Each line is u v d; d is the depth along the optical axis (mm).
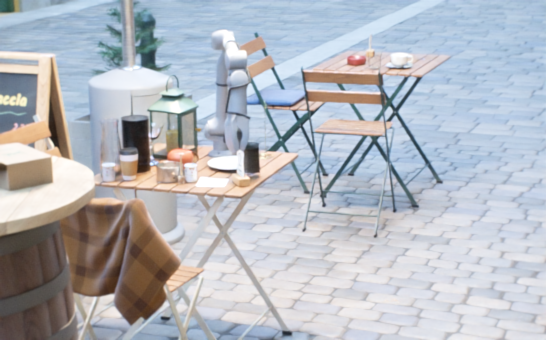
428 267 5539
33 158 3007
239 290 5282
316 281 5373
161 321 4955
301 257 5703
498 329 4823
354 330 4827
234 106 4231
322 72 5884
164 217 5868
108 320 4965
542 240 5906
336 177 6578
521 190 6743
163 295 3761
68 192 2956
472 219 6239
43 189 2985
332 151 7667
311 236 6005
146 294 3648
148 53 7495
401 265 5561
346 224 6174
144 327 4892
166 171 4249
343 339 4758
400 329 4849
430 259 5657
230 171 4406
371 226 6127
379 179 6987
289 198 6644
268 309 4750
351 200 6588
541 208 6402
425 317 4969
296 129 7043
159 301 3752
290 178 7037
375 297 5170
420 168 7239
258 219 6267
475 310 5025
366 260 5631
